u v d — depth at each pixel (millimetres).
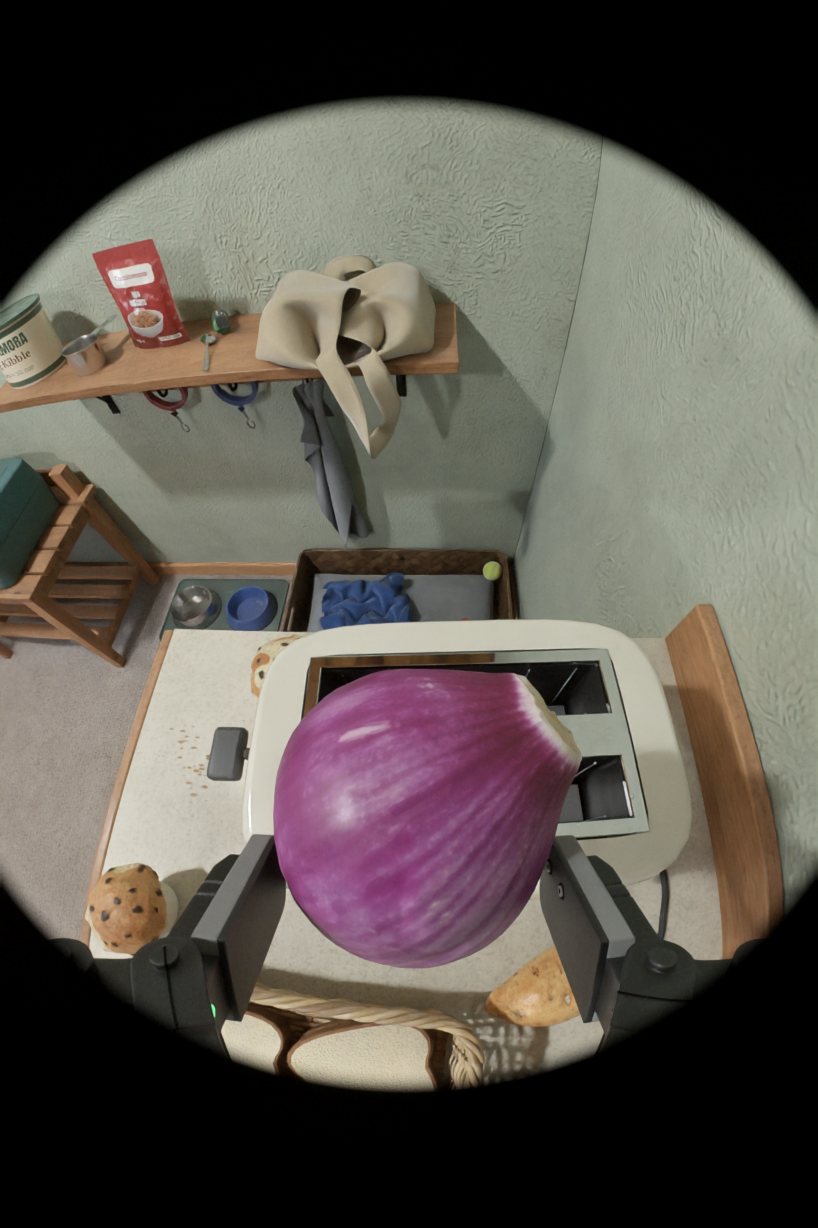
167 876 361
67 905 1055
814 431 269
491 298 813
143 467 1230
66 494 1233
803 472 284
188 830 383
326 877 78
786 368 289
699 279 392
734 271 330
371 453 780
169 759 421
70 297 797
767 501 326
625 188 521
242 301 831
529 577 1265
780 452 307
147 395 968
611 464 661
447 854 76
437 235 721
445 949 78
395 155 611
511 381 965
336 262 751
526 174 623
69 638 1397
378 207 684
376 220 703
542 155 592
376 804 79
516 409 1027
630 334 571
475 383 975
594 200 645
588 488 770
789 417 293
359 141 591
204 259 757
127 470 1241
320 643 271
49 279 751
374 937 76
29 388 775
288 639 417
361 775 82
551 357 909
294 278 691
